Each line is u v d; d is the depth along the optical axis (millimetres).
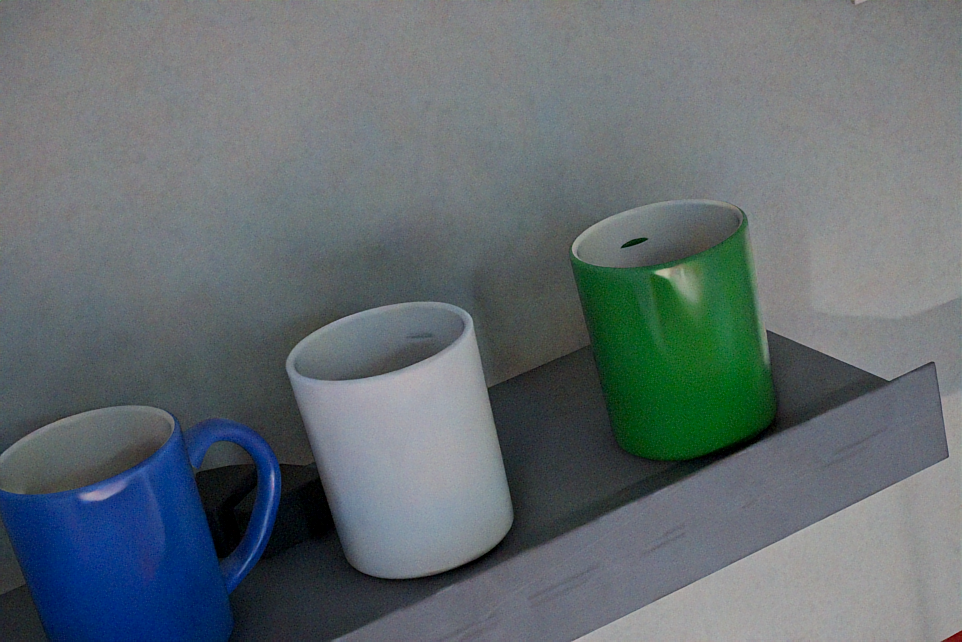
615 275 886
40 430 862
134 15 917
